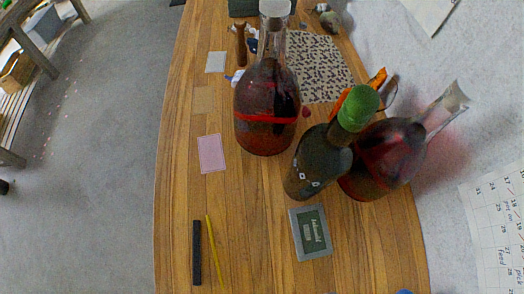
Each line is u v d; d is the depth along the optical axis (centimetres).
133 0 217.2
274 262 37.1
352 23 60.7
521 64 14.8
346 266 36.7
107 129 136.0
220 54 58.6
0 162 103.4
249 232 39.4
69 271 93.7
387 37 45.4
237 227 39.8
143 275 98.6
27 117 141.2
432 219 36.2
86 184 118.4
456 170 30.1
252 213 40.9
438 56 30.9
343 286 35.0
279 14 20.8
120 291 93.3
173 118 49.5
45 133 134.0
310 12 70.1
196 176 43.7
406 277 35.0
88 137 133.0
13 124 117.4
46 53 154.8
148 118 139.9
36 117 141.0
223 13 68.4
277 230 39.7
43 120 139.5
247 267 36.7
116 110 142.8
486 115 22.7
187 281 35.1
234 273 36.1
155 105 144.5
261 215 40.8
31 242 97.1
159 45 172.9
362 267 36.5
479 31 20.5
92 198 114.9
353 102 16.3
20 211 105.1
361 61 59.6
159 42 174.8
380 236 38.9
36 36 145.0
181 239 38.4
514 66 16.0
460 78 17.5
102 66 163.9
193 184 43.0
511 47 15.7
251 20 66.5
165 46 171.9
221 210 41.0
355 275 35.8
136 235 107.8
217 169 44.4
